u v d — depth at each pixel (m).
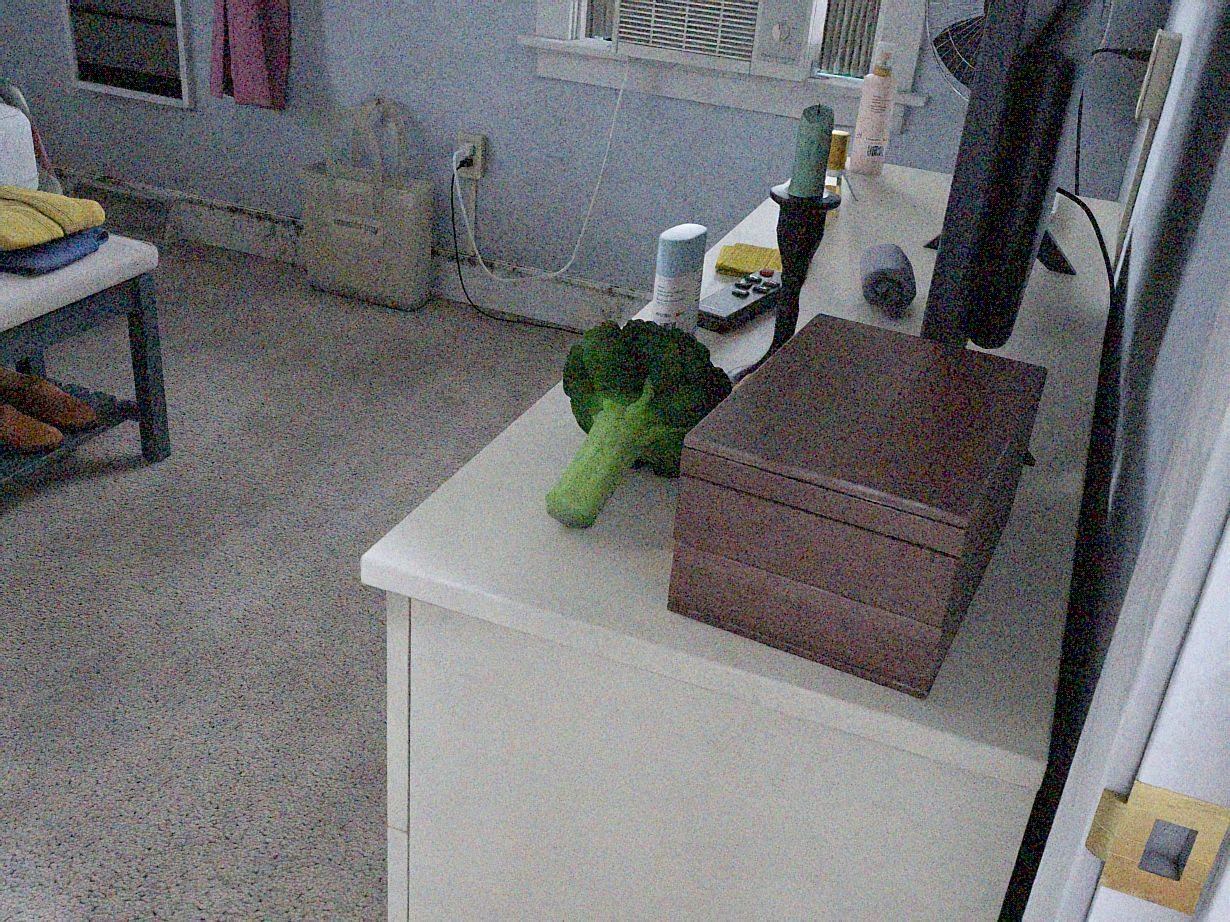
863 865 0.786
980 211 0.865
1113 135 2.752
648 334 0.885
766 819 0.800
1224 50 1.007
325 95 3.446
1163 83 1.768
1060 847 0.602
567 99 3.188
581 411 0.934
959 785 0.735
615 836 0.856
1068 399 1.144
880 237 1.542
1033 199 0.969
